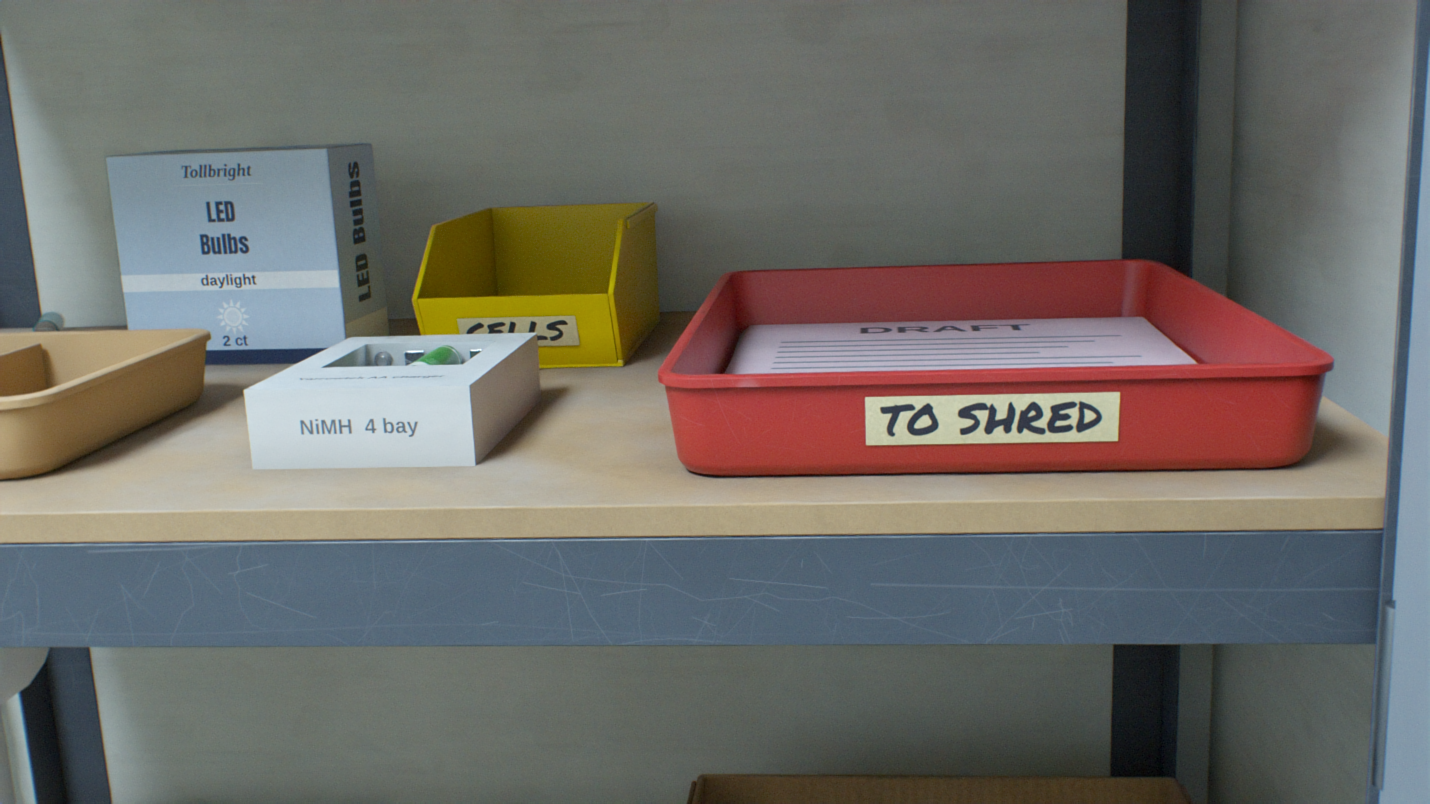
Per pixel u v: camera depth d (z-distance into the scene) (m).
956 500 0.470
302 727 1.007
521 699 0.986
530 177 0.906
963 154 0.878
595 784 0.996
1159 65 0.855
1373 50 0.629
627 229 0.749
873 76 0.873
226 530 0.495
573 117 0.895
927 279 0.774
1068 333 0.718
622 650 0.972
